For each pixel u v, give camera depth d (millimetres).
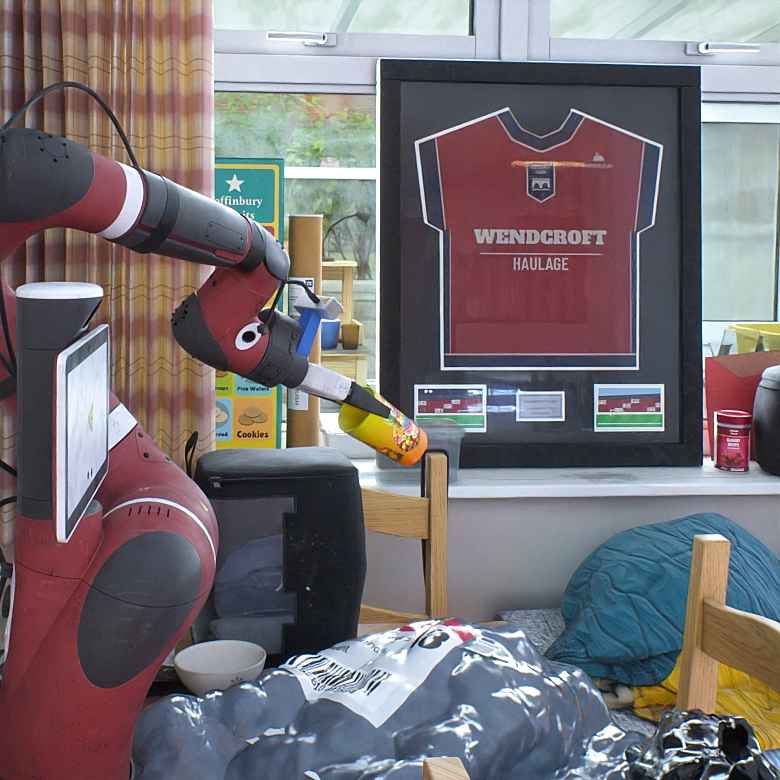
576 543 2075
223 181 2071
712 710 1371
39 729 925
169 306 1871
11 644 963
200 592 987
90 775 935
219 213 1263
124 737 954
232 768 1147
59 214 1093
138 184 1159
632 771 1048
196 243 1244
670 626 1666
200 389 1858
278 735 1164
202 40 1823
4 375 1126
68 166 1076
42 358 942
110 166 1134
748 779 902
